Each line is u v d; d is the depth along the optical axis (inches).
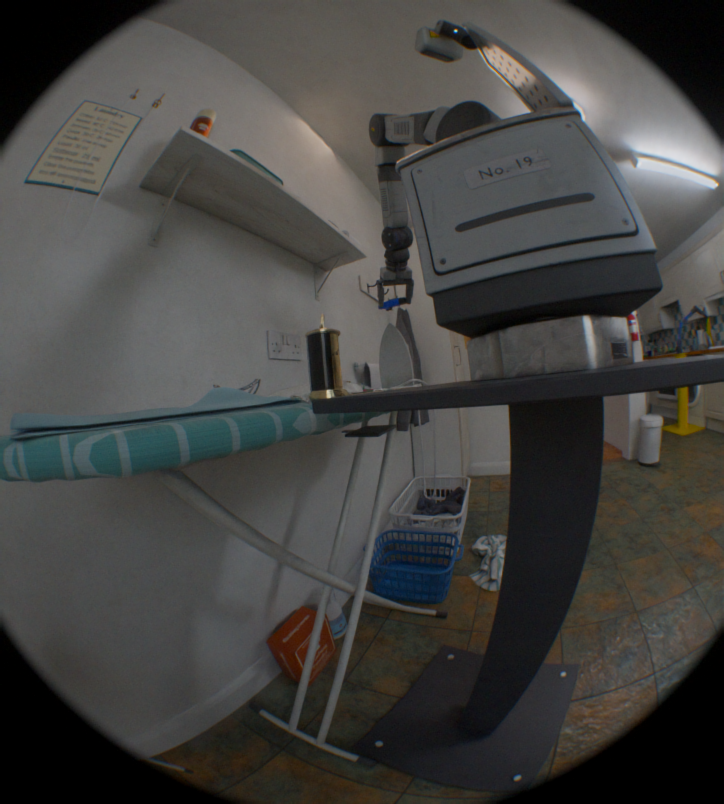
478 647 20.74
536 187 5.33
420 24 12.42
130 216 13.28
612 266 4.57
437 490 79.36
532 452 8.83
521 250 6.07
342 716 12.66
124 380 14.31
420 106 34.50
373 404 7.03
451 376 66.78
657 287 3.70
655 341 102.82
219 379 22.62
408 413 60.34
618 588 18.78
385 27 13.88
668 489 32.67
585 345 6.19
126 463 4.58
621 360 6.11
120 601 9.29
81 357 11.08
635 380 3.12
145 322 16.00
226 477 21.90
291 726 10.01
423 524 54.42
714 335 42.90
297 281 34.39
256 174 17.45
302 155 36.29
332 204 45.12
